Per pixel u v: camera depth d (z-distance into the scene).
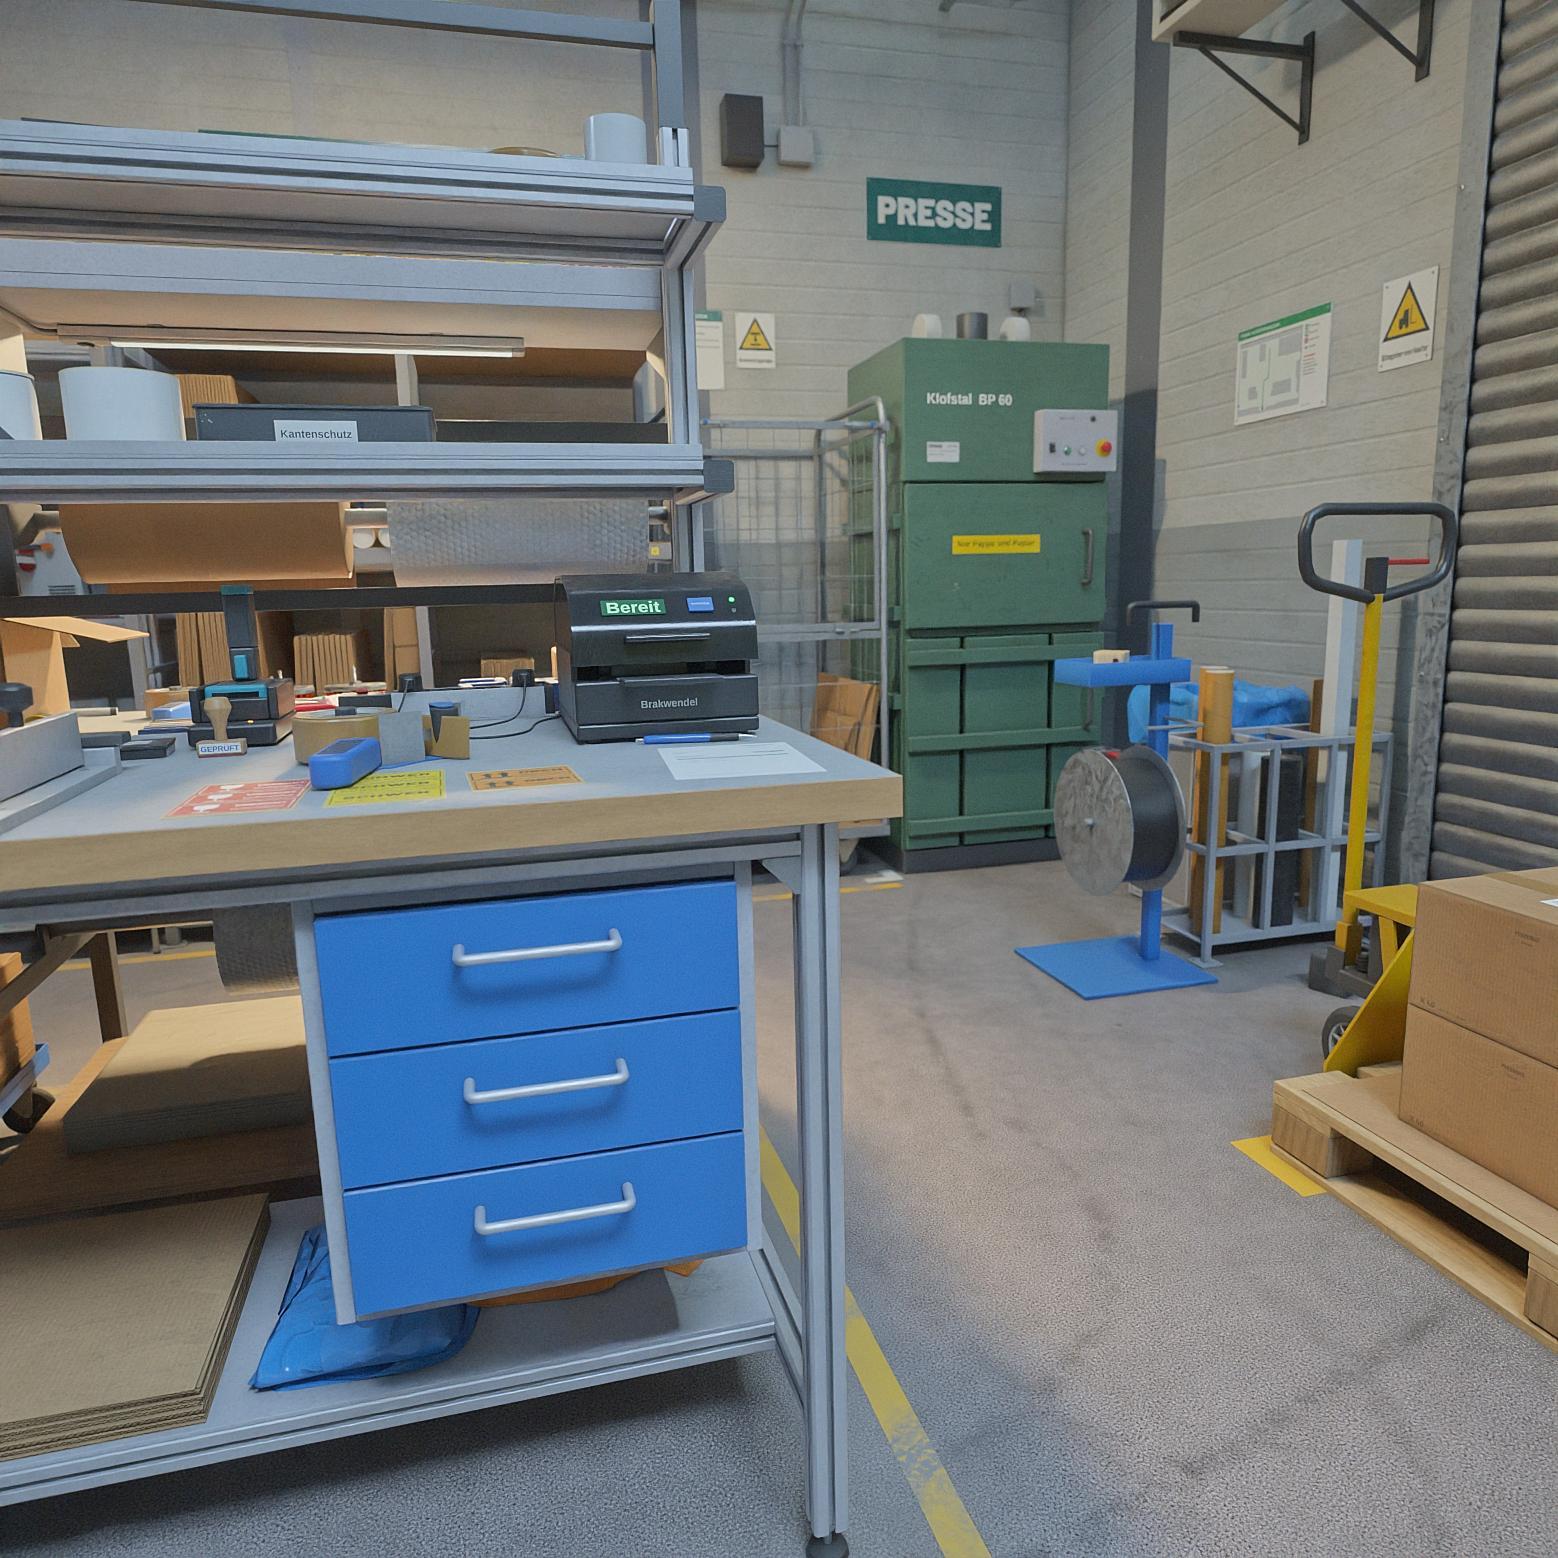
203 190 1.296
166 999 3.006
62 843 0.859
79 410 1.257
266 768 1.173
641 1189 1.081
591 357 3.825
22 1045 2.219
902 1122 2.223
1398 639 3.123
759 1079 2.432
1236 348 3.688
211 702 1.251
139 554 1.625
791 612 4.635
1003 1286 1.700
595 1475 1.357
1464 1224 1.829
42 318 1.643
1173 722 3.443
